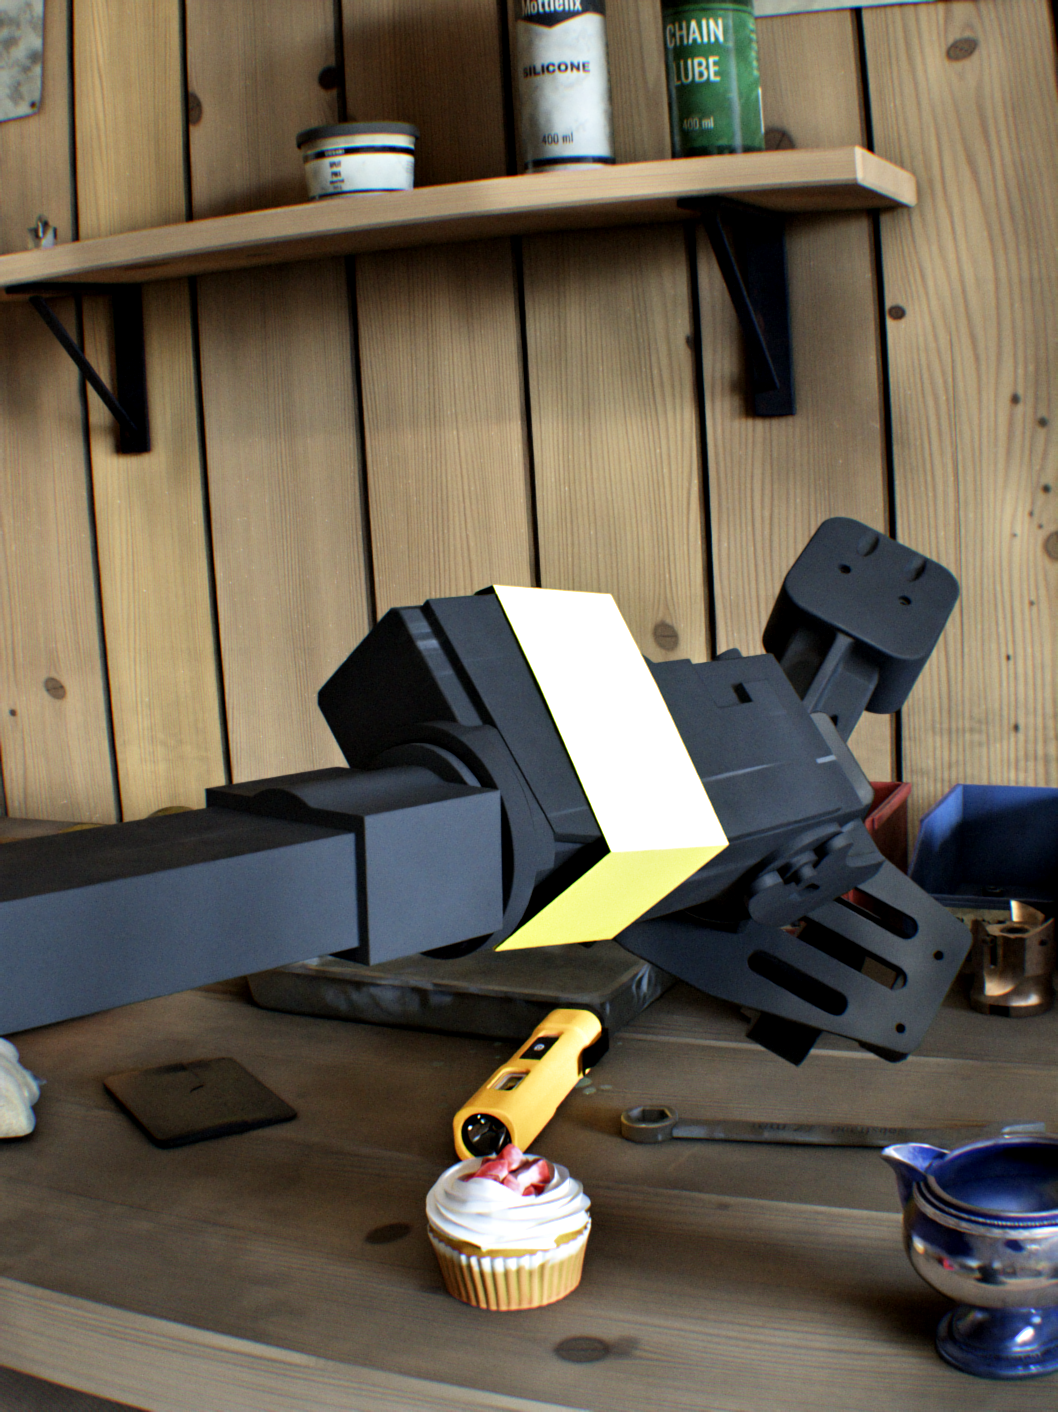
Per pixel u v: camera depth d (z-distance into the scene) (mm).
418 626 352
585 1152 828
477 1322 669
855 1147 809
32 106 1481
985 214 1170
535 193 1127
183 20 1409
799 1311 659
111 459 1518
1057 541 1196
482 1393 616
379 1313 680
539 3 1152
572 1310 675
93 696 1575
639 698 375
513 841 329
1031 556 1206
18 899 255
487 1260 669
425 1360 641
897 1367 609
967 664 1240
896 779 1285
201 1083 928
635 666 381
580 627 377
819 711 459
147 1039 1013
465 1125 814
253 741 1508
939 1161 631
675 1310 669
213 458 1471
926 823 1112
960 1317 622
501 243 1326
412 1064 956
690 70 1119
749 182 1067
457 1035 998
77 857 285
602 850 358
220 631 1501
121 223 1469
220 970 284
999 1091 858
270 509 1457
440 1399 622
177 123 1427
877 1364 613
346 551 1434
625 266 1289
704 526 1306
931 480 1226
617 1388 613
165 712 1543
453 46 1309
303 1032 1016
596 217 1201
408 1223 761
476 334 1349
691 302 1276
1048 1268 565
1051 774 1229
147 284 1469
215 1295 698
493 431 1359
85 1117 896
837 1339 635
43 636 1587
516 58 1291
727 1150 818
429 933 315
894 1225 725
